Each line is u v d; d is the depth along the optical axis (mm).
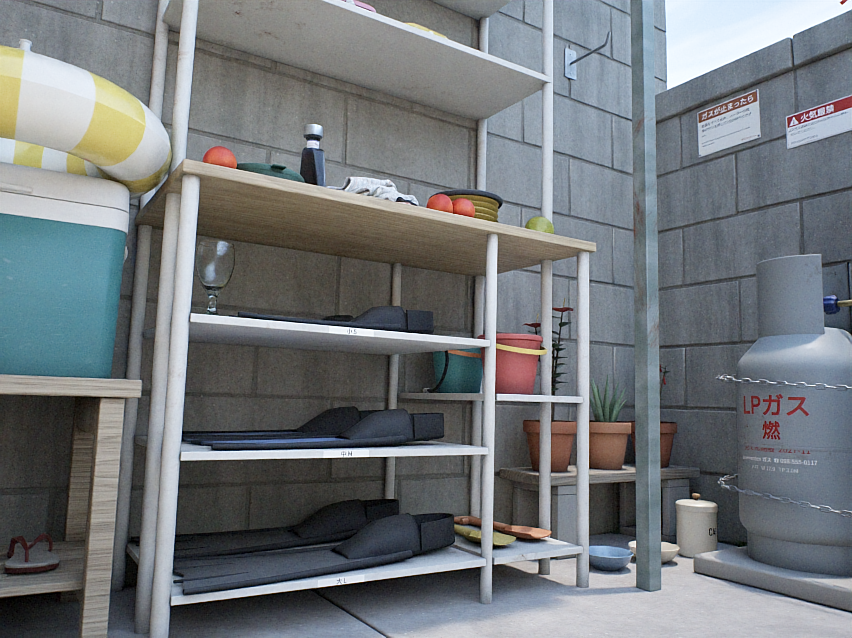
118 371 1436
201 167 1119
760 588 1520
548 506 1629
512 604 1366
